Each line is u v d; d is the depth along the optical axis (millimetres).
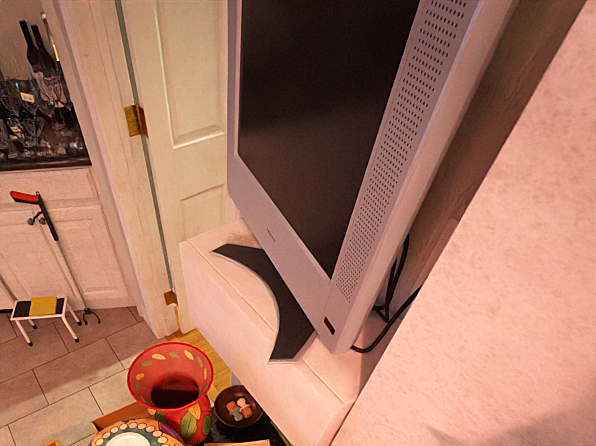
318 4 306
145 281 1870
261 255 640
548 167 219
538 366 279
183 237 1727
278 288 598
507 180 239
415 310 351
